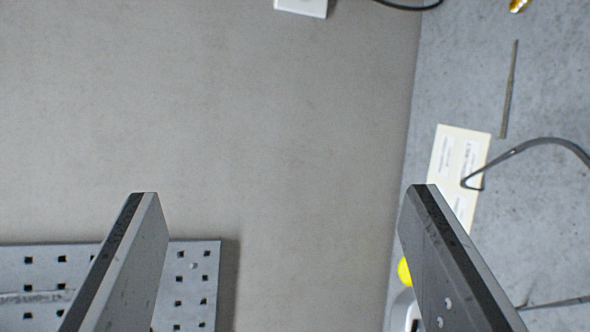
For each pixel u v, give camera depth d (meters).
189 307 0.587
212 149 0.584
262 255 0.637
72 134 0.514
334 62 0.636
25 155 0.498
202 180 0.585
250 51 0.584
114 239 0.096
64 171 0.517
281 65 0.604
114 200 0.544
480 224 0.538
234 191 0.605
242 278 0.630
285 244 0.650
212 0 0.554
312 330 0.693
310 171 0.647
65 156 0.515
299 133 0.631
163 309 0.573
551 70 0.453
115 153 0.536
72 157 0.518
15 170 0.496
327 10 0.619
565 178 0.433
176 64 0.549
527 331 0.074
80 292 0.082
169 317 0.578
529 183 0.473
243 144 0.600
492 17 0.534
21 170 0.499
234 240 0.616
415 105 0.677
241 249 0.623
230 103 0.584
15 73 0.482
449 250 0.093
